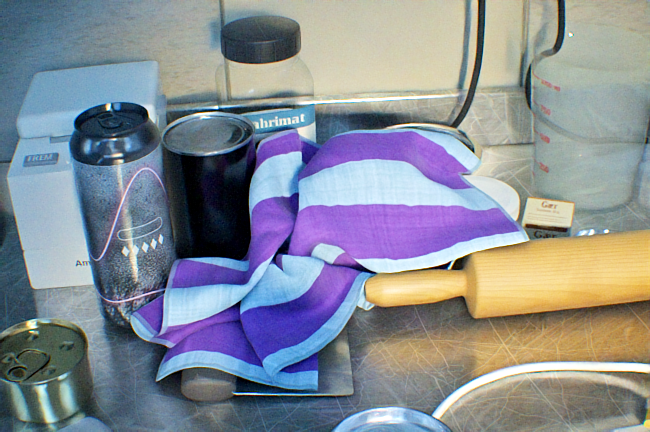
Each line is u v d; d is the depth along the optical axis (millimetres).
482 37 871
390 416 403
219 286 684
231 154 742
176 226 785
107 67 853
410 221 735
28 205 738
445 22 933
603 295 709
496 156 958
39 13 901
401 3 920
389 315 737
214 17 917
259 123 809
